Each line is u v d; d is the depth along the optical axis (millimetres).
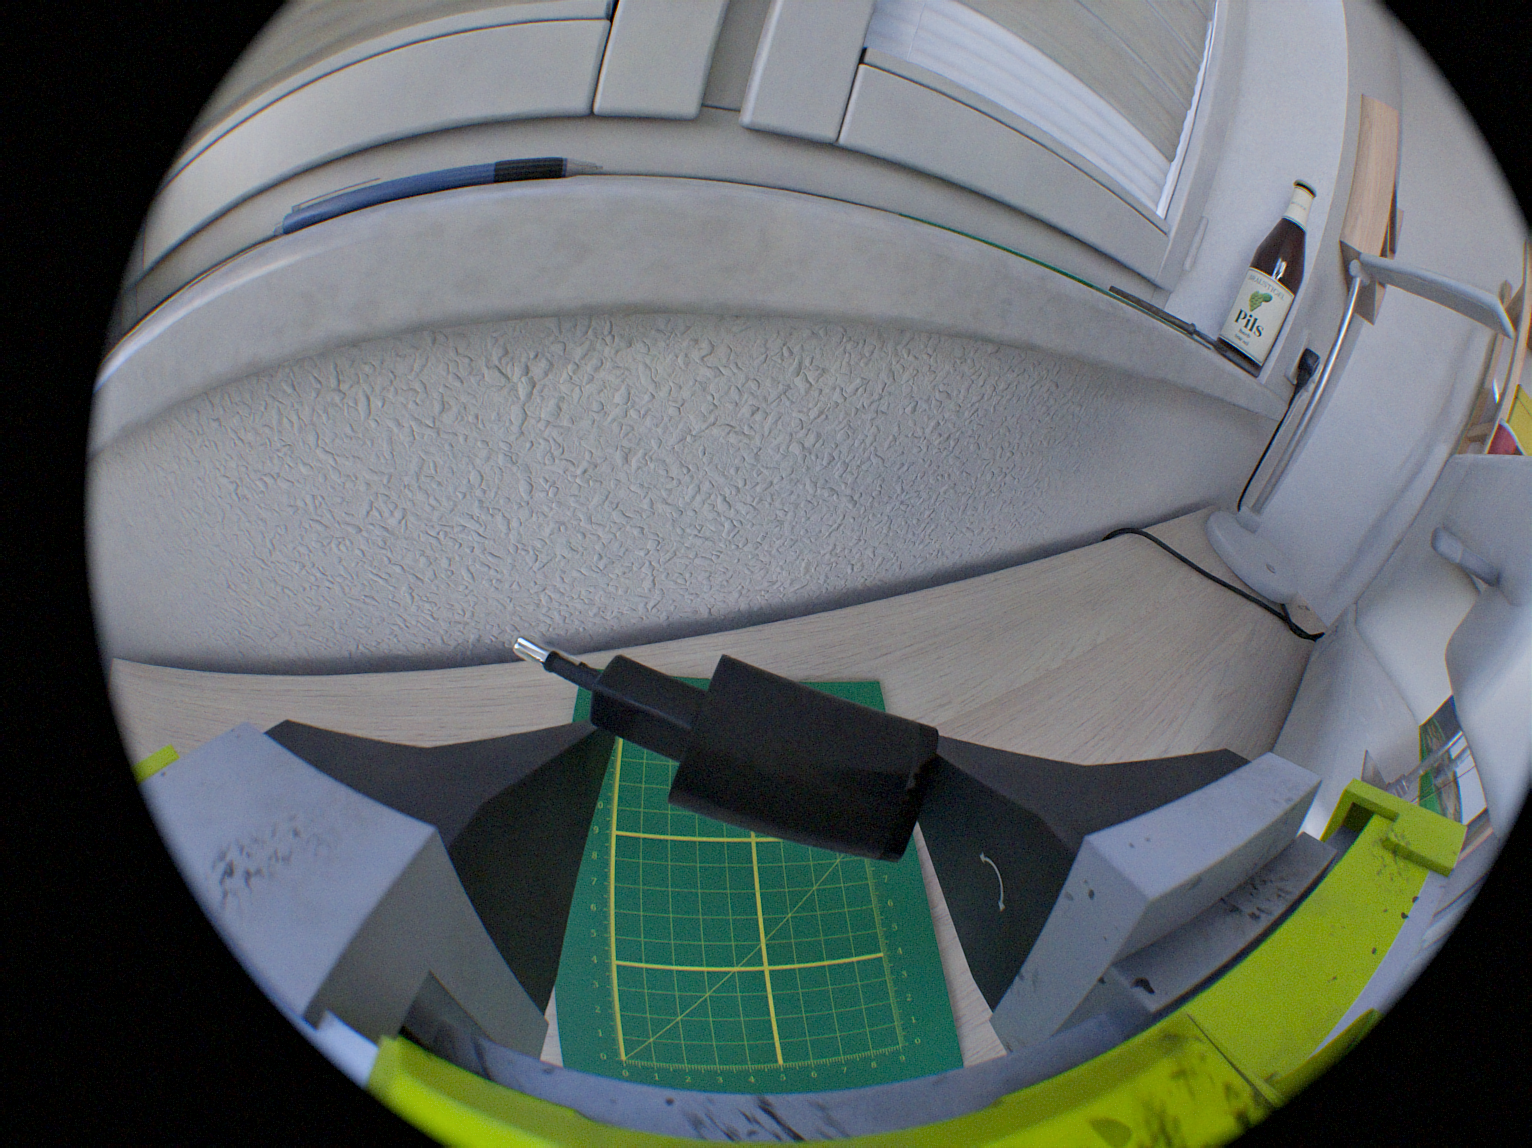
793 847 139
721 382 153
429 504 126
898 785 66
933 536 268
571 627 195
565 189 68
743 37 176
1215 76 238
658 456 161
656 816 136
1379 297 383
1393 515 645
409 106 102
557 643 198
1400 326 522
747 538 207
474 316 73
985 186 285
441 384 106
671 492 173
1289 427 619
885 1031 84
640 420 148
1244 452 510
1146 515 430
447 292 66
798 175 257
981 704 209
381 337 64
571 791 57
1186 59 237
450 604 155
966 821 57
